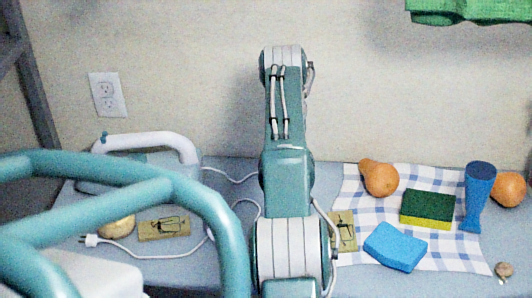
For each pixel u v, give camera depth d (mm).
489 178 1166
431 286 1197
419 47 1268
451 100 1332
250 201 1391
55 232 264
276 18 1276
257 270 826
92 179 390
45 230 258
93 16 1330
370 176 1342
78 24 1347
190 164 1375
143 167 383
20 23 1322
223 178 1452
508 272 1190
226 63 1359
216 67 1368
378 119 1390
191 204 374
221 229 370
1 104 1518
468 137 1383
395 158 1448
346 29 1269
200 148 1429
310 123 1423
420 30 1244
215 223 370
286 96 992
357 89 1351
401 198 1369
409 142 1415
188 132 1488
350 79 1339
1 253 221
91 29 1351
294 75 1029
